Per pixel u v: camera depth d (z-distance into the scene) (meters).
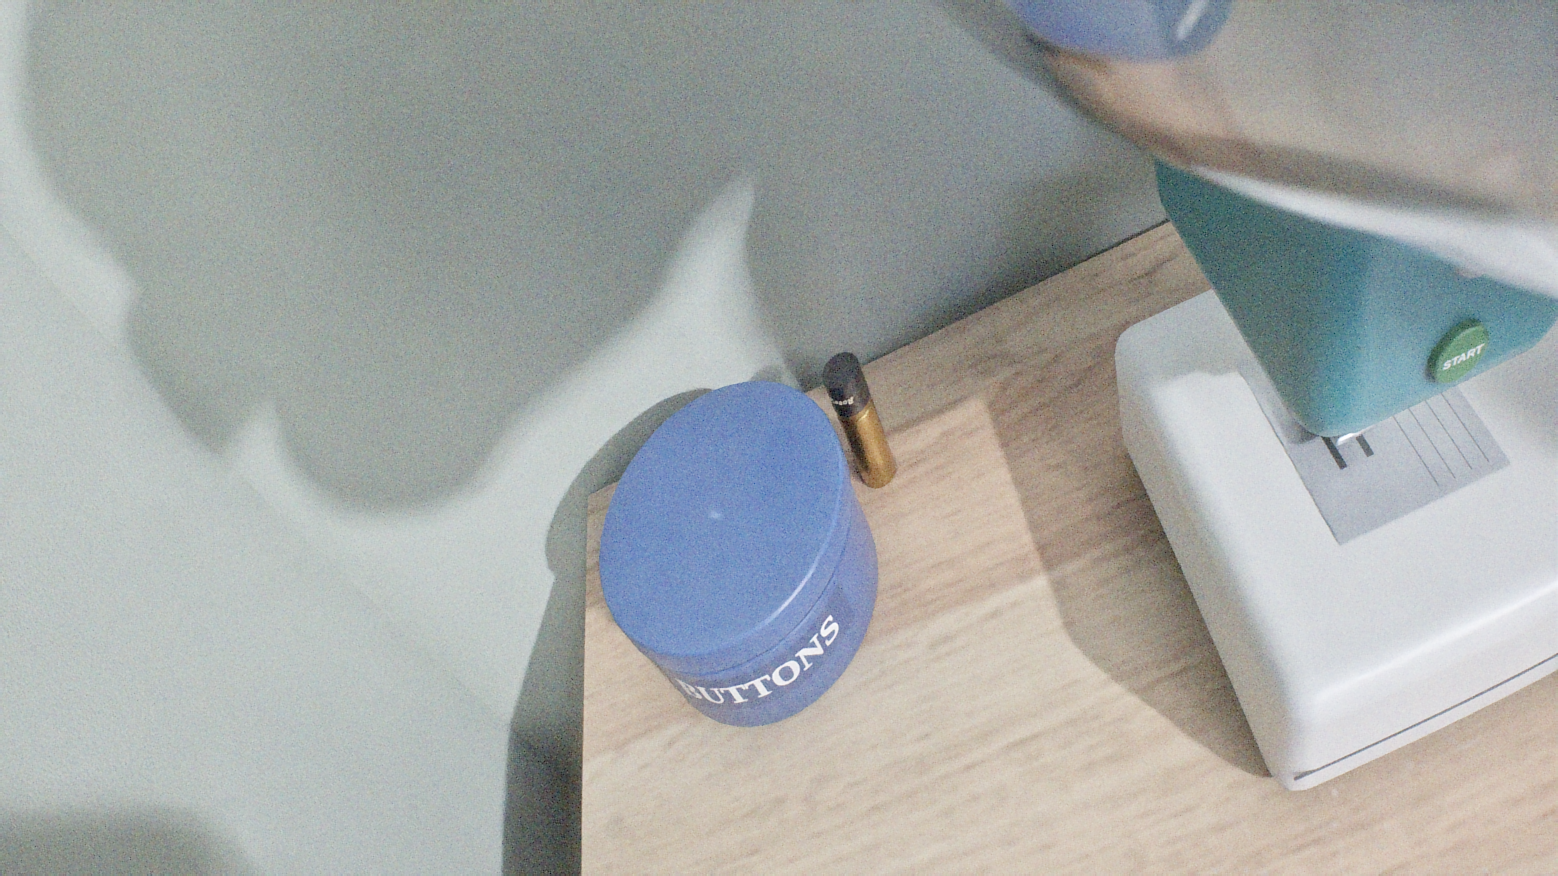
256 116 0.410
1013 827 0.367
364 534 0.596
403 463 0.562
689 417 0.470
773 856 0.401
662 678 0.478
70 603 0.404
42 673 0.378
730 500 0.427
